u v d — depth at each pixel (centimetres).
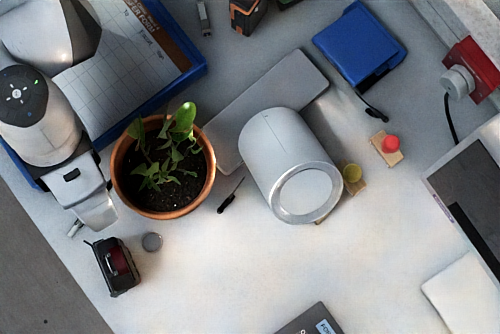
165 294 134.9
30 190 137.4
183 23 142.1
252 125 130.4
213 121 136.6
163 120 116.9
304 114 139.8
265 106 137.1
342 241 136.5
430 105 140.2
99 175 108.0
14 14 102.2
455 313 133.2
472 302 133.5
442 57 141.5
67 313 207.3
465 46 119.8
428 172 123.2
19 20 101.4
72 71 140.0
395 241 136.6
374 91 140.5
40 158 104.4
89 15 103.3
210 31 140.7
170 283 135.2
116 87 139.6
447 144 139.2
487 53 119.1
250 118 136.7
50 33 101.4
